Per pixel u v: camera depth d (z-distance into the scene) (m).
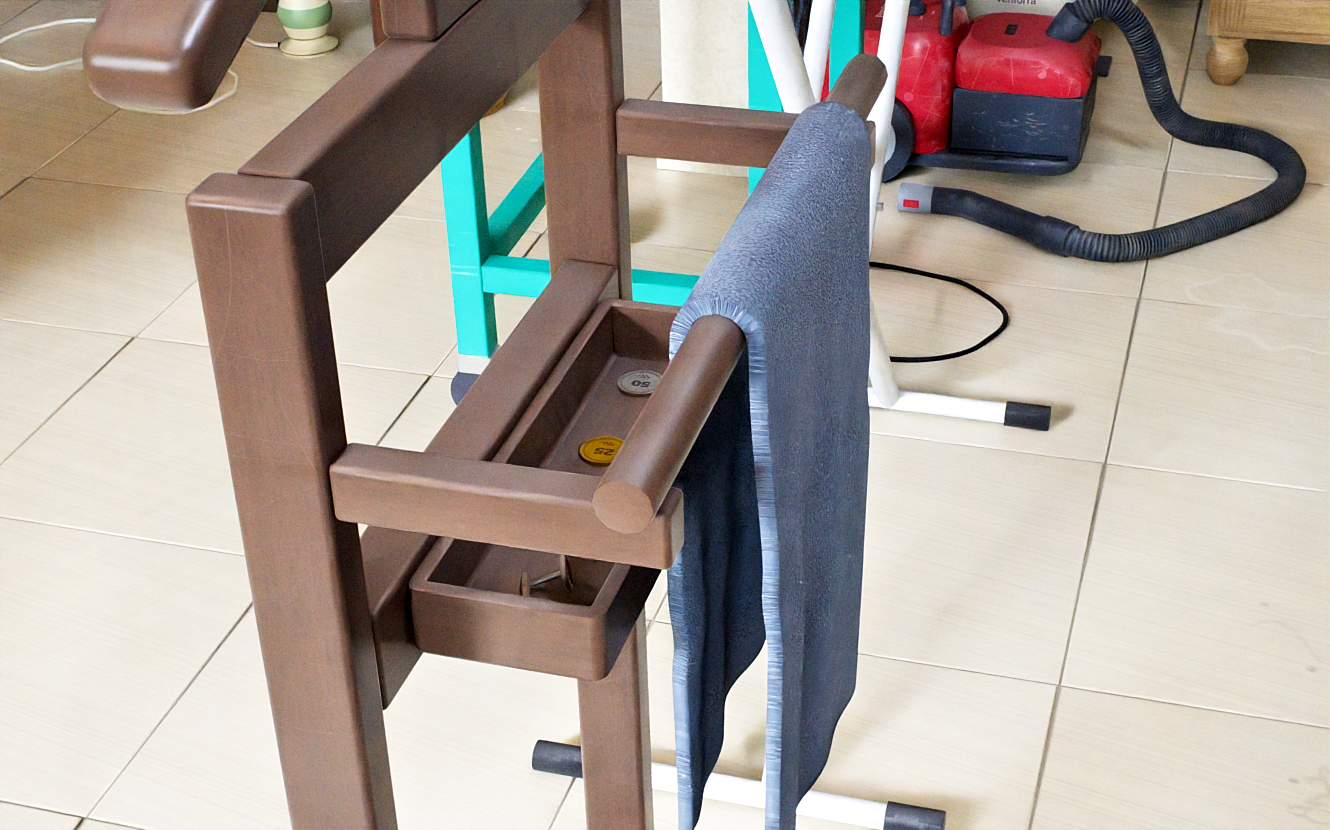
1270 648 1.936
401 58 0.782
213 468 2.260
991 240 2.700
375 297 2.603
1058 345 2.451
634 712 1.207
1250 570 2.045
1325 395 2.334
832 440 0.908
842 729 1.850
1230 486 2.177
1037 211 2.772
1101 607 1.999
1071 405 2.330
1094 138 2.978
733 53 2.804
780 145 0.900
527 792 1.787
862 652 1.948
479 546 0.874
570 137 1.013
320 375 0.711
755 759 1.818
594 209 1.031
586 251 1.046
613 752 1.229
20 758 1.844
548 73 0.998
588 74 0.992
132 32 0.603
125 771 1.825
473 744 1.845
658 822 1.751
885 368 2.203
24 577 2.088
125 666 1.956
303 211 0.681
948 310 2.534
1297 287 2.565
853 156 0.897
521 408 0.926
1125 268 2.620
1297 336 2.455
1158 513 2.137
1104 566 2.058
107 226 2.805
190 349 2.497
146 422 2.349
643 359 1.025
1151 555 2.072
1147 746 1.820
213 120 3.120
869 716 1.865
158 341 2.517
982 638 1.960
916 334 2.483
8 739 1.867
